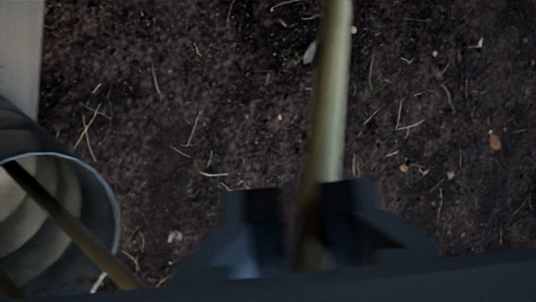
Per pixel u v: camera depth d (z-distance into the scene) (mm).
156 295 196
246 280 198
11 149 464
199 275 212
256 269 237
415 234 217
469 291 186
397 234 218
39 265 542
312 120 282
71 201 546
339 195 235
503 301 183
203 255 218
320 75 298
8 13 546
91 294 199
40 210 573
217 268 213
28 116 548
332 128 275
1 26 546
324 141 268
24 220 578
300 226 243
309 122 1807
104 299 196
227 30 1621
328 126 275
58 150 479
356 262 237
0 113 512
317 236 236
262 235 232
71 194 546
